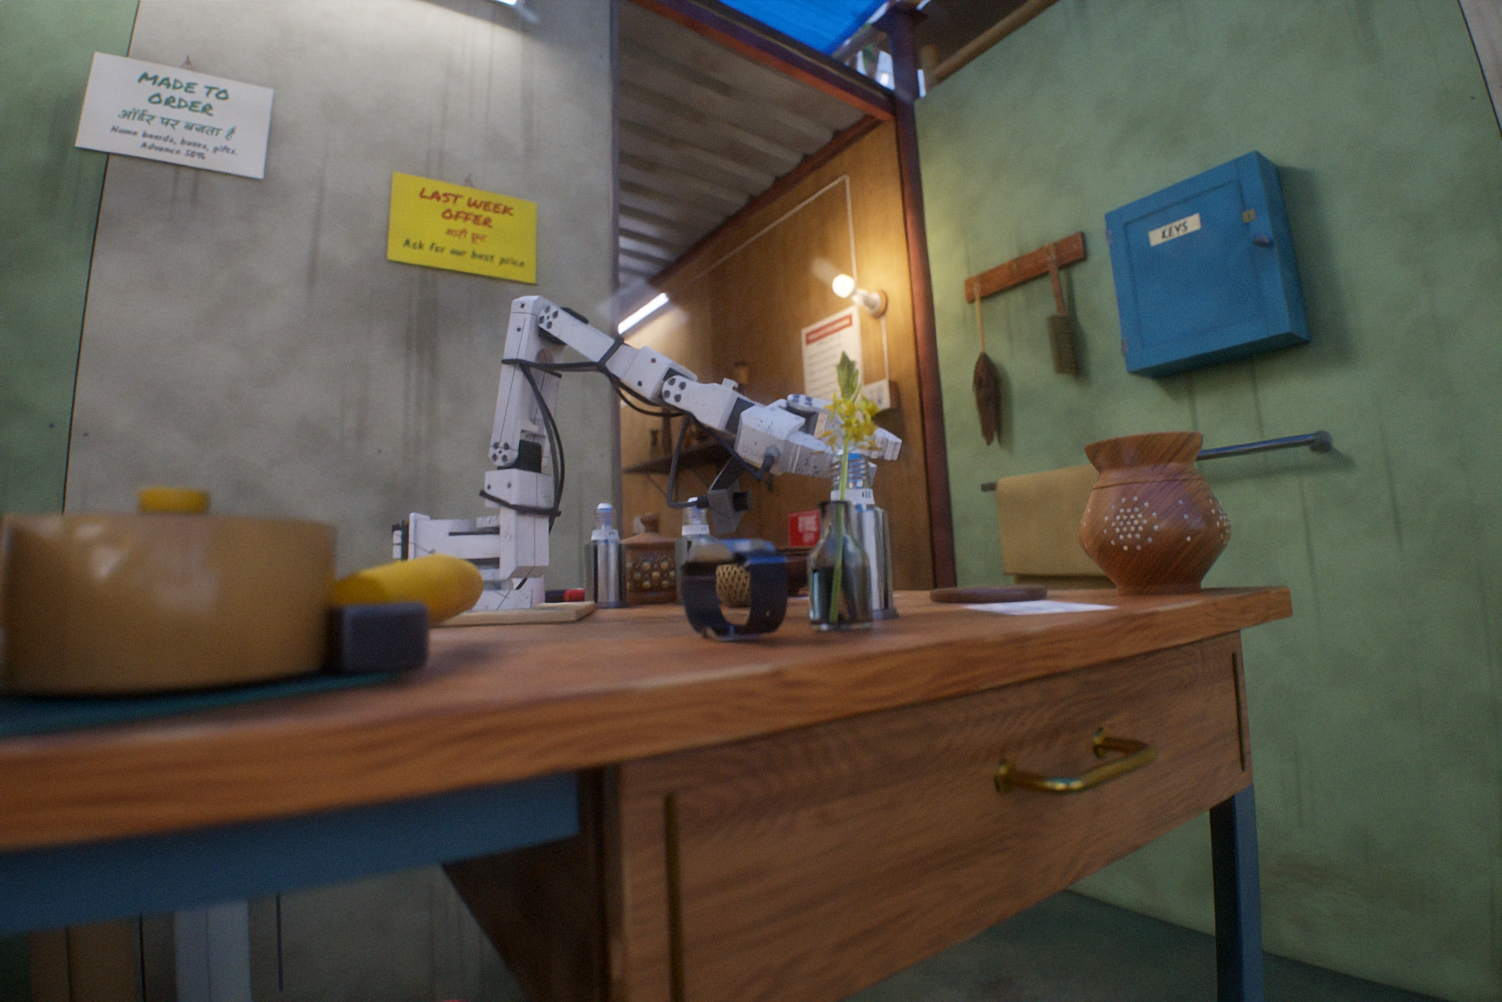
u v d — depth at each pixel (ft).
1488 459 3.696
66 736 0.504
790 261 9.394
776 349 9.559
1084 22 5.969
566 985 0.867
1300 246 4.577
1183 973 4.350
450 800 0.738
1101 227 5.816
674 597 2.726
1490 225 3.694
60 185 3.659
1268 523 4.693
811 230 9.055
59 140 3.674
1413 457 4.014
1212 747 1.500
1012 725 1.143
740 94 8.148
